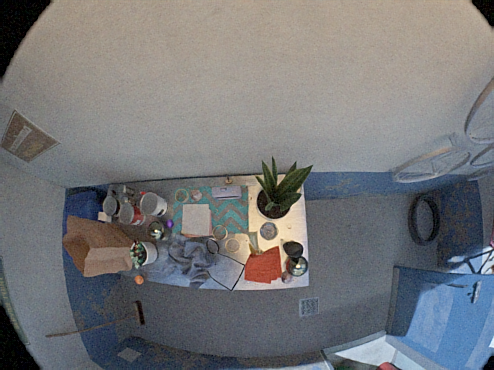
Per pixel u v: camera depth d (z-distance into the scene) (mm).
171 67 248
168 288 1486
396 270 1442
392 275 1498
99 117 316
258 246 762
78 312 673
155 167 712
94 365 429
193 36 194
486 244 662
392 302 1363
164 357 1064
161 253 769
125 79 238
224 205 826
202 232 781
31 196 452
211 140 540
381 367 1097
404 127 434
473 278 442
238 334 1382
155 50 199
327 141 569
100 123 341
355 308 1429
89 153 477
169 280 737
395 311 1260
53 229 674
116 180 829
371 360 1203
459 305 480
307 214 1676
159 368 861
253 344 1351
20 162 269
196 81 297
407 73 230
